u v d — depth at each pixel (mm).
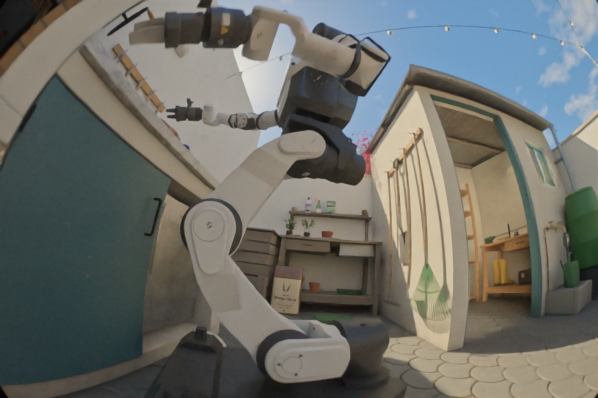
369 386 346
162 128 497
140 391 273
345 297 1944
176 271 770
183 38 223
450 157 1169
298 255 2685
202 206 381
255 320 377
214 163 2160
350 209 2885
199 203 383
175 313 726
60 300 178
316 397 315
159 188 555
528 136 1237
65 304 189
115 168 370
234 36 271
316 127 587
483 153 2416
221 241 365
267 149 486
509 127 1279
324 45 329
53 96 152
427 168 1329
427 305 984
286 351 333
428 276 1043
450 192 1074
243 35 278
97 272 304
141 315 433
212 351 443
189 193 761
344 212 2874
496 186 2252
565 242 688
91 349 215
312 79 585
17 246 98
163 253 689
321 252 2153
